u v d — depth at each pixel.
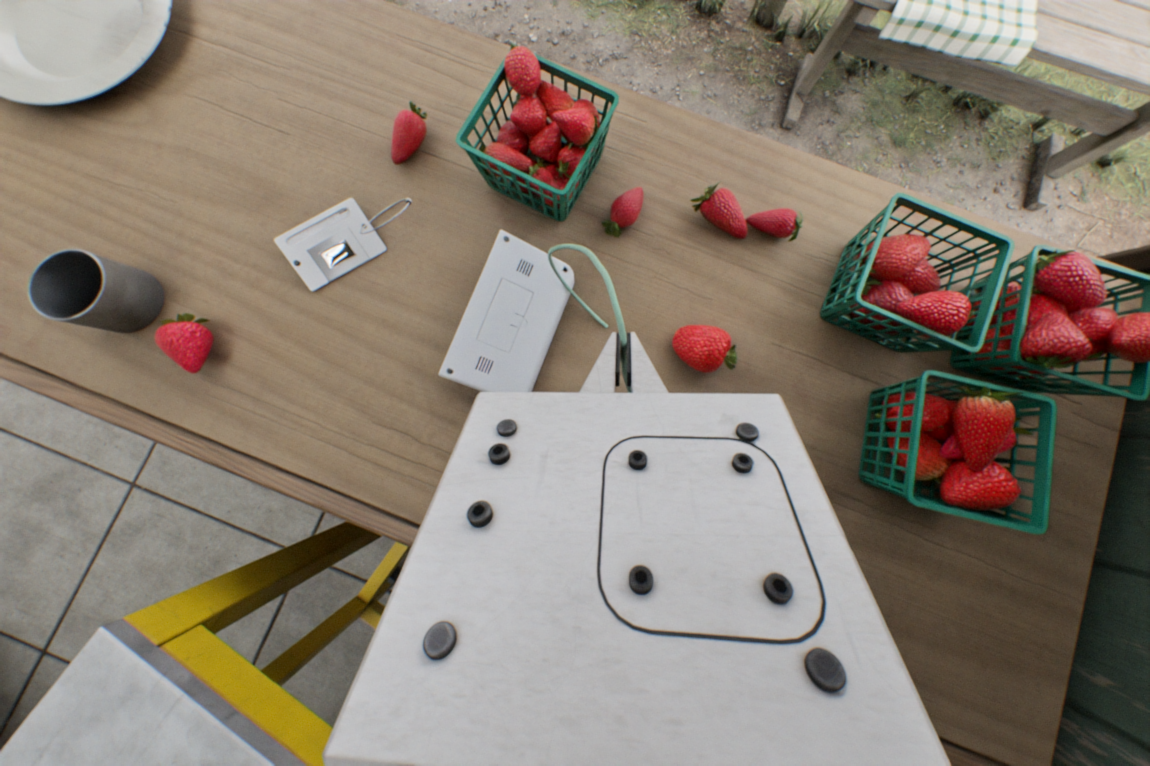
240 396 0.342
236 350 0.347
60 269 0.320
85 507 1.179
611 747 0.059
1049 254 0.303
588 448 0.105
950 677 0.320
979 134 1.387
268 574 0.431
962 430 0.289
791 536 0.083
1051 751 0.314
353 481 0.334
